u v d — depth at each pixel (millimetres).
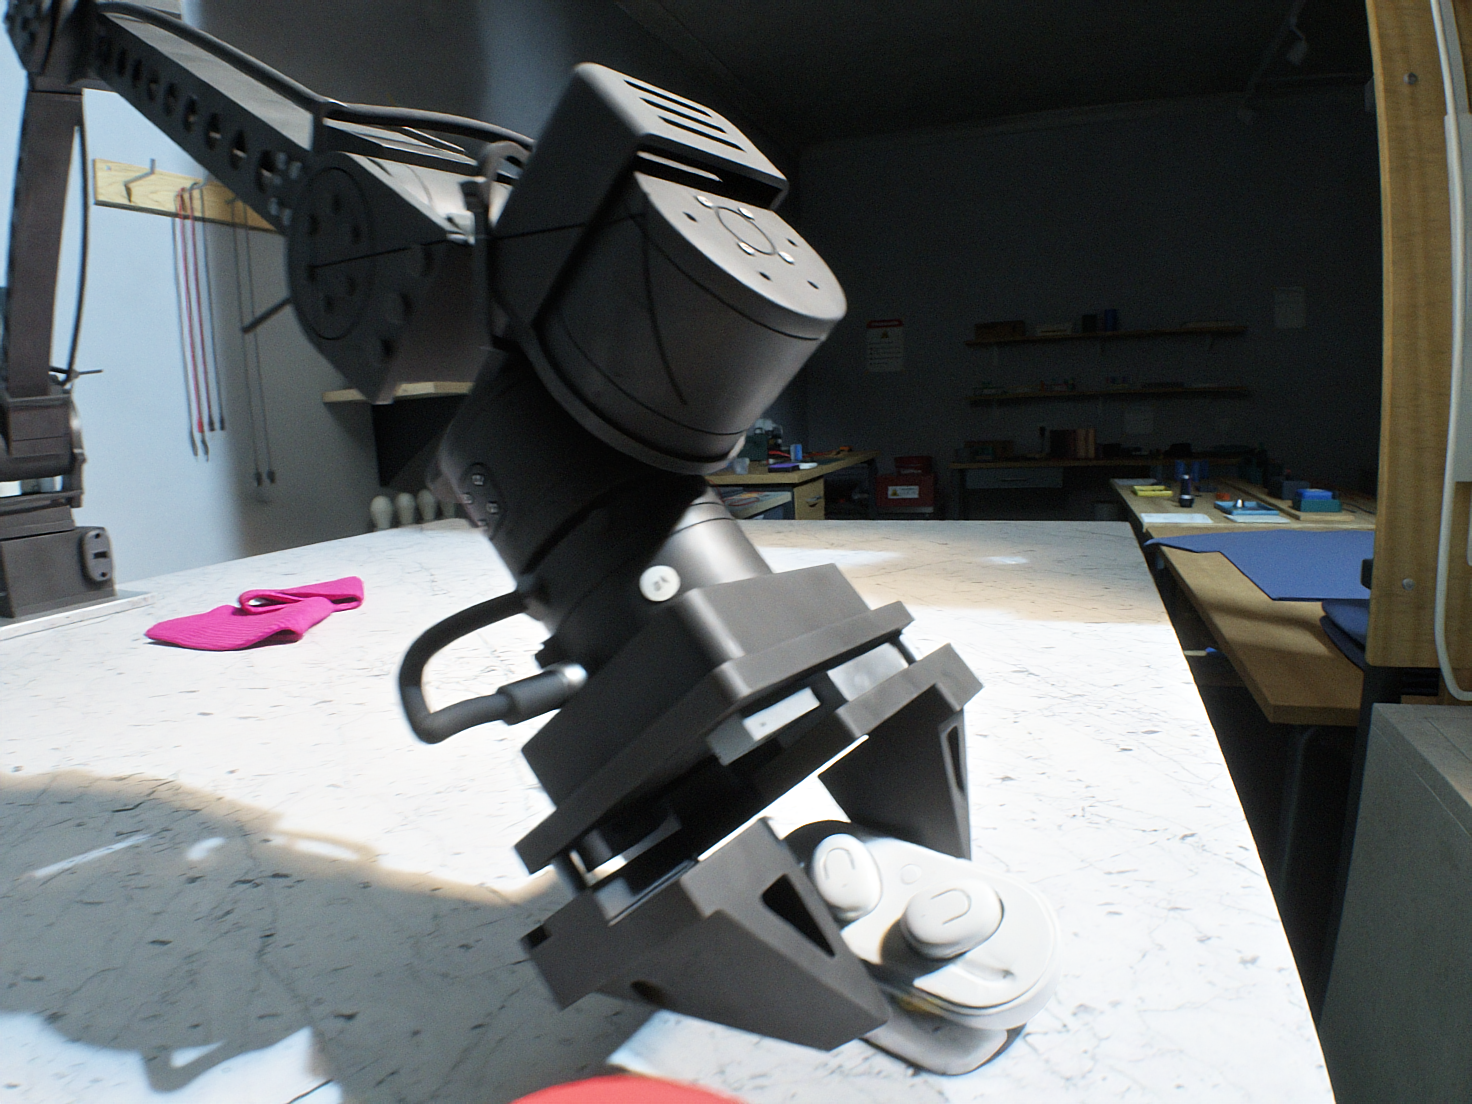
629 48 2846
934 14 3064
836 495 4669
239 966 212
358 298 220
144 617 675
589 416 179
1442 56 482
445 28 1956
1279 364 4025
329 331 232
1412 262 571
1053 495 4560
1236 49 3304
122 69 386
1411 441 592
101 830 290
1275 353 4024
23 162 501
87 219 582
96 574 697
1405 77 546
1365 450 3930
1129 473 4393
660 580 184
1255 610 1081
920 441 4784
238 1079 170
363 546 1053
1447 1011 436
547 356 182
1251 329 4049
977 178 4431
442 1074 174
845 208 4724
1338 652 879
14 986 195
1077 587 619
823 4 2968
